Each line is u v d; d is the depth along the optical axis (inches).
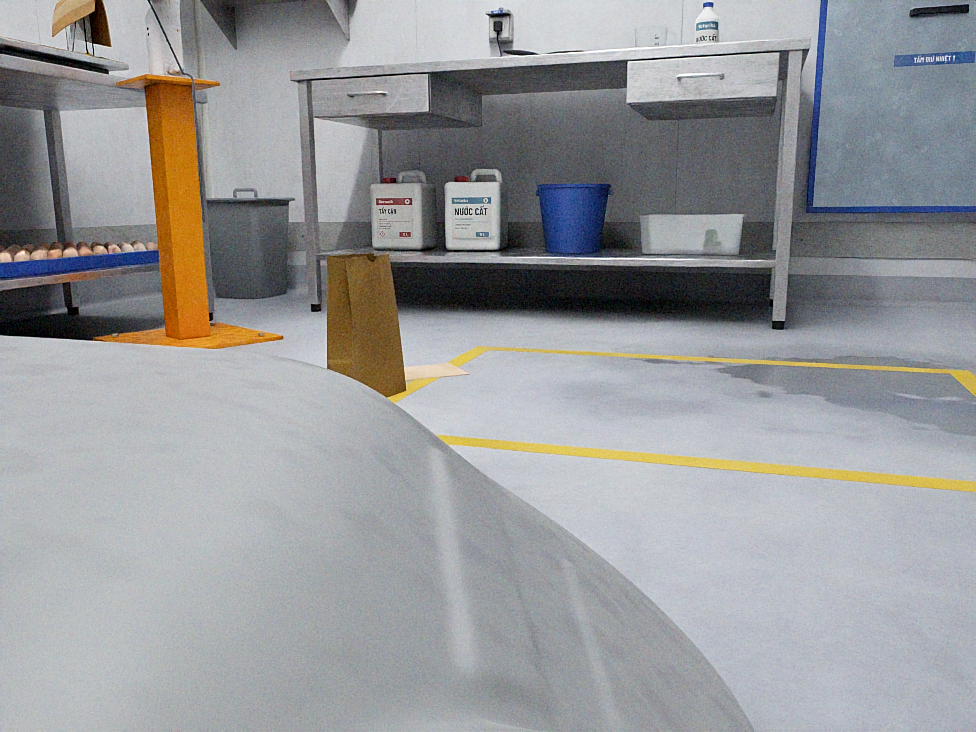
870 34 116.48
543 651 11.72
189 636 6.92
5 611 6.40
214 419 12.15
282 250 146.94
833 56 118.55
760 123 126.72
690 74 99.59
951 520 42.33
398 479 13.50
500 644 10.53
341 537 10.23
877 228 124.11
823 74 119.48
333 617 8.48
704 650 30.32
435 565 11.52
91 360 14.60
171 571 7.72
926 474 49.39
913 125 117.37
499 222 124.97
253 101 153.46
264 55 150.96
